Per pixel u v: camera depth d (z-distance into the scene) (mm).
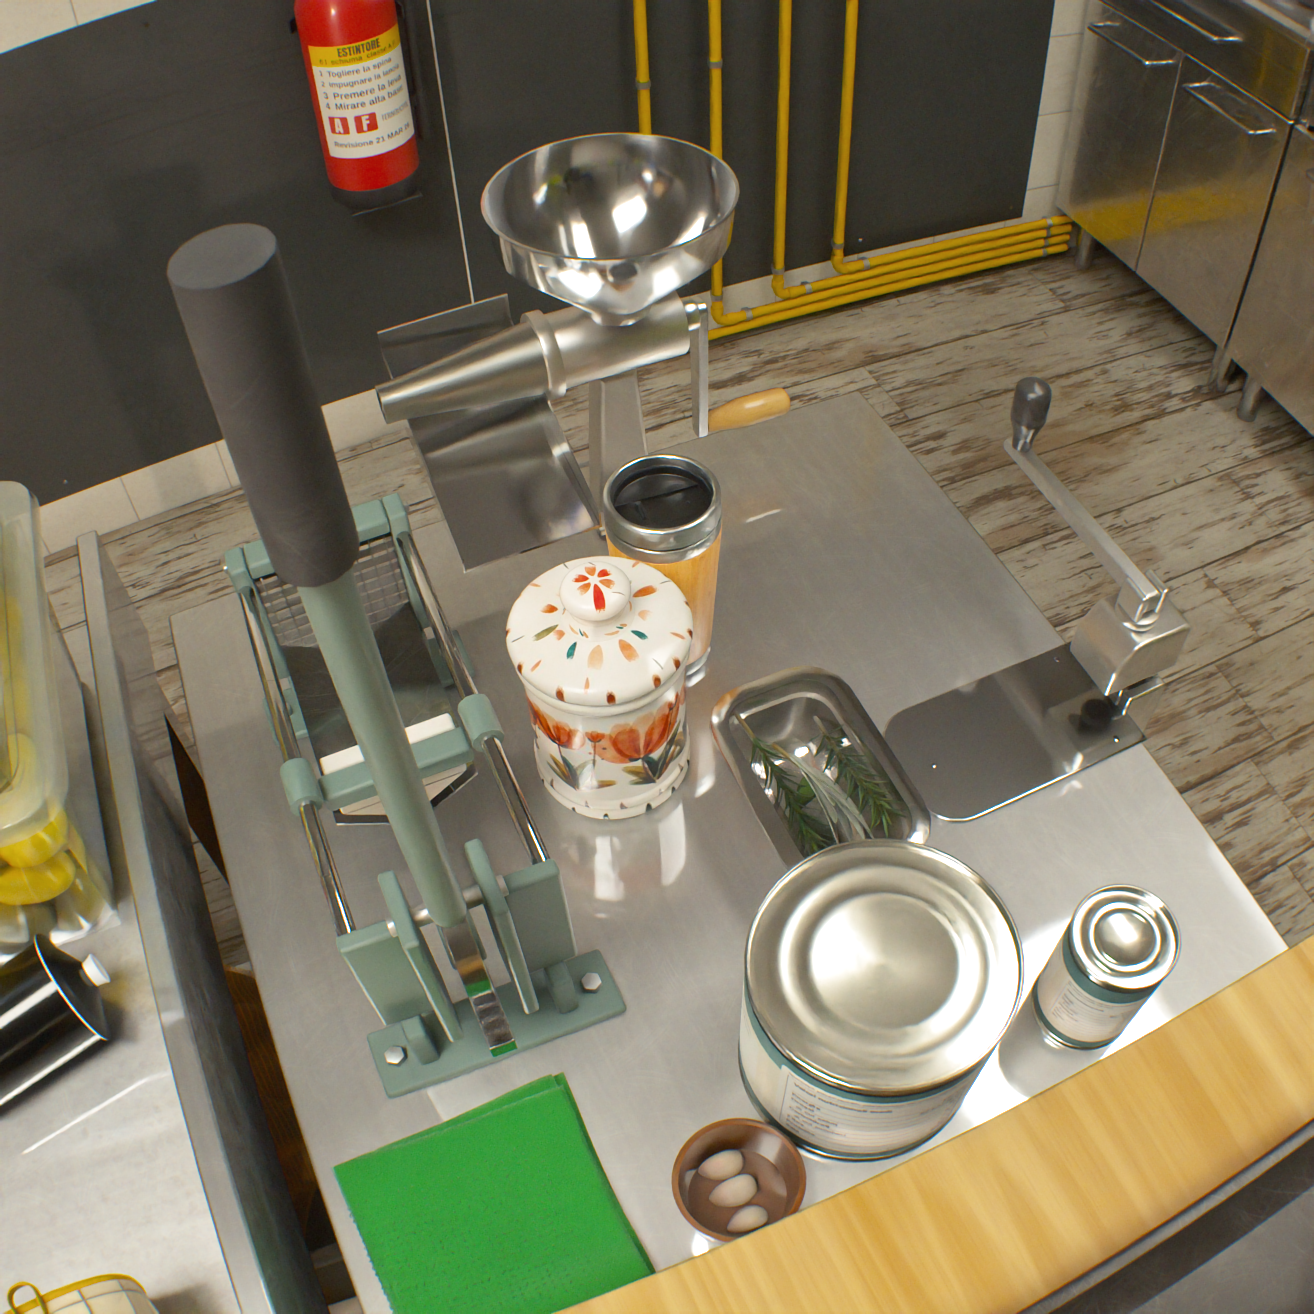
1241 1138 600
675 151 908
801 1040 643
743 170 2305
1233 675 2008
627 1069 785
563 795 893
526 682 805
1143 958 703
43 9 1526
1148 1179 592
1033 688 956
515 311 2351
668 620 804
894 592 1028
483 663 997
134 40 1633
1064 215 2664
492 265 2248
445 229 2147
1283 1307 500
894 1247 581
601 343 927
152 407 2155
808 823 892
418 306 2250
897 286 2629
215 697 984
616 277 814
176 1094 774
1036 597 2129
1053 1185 595
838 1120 672
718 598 1030
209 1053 721
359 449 2427
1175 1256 518
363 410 2378
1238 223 2119
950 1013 648
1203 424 2410
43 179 1733
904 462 1125
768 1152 731
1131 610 859
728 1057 787
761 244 2464
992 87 2361
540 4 1876
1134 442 2376
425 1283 686
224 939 1770
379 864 885
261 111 1822
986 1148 611
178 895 817
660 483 891
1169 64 2103
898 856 710
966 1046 635
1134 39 2161
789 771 920
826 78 2206
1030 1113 621
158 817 847
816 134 2301
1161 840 871
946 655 986
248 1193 663
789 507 1093
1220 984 796
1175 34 2048
